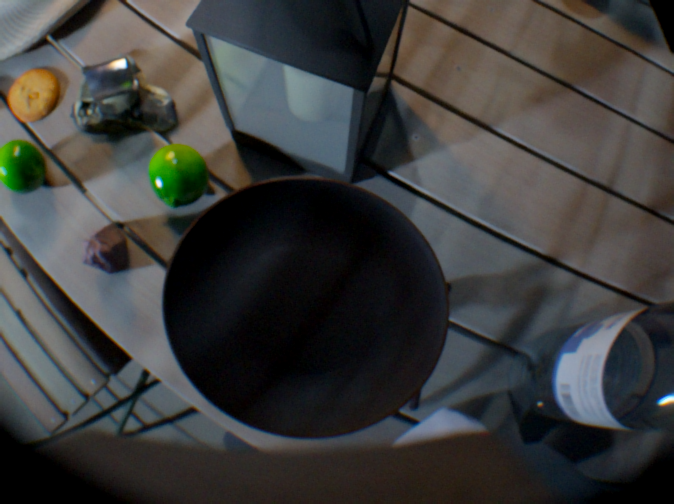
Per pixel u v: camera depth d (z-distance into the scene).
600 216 0.433
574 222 0.430
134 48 0.527
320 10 0.301
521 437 0.290
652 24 0.598
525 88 0.528
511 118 0.504
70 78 0.493
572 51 0.563
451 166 0.467
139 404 0.761
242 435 0.287
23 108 0.454
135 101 0.469
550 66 0.548
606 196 0.447
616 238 0.416
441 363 0.343
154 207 0.417
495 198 0.447
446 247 0.414
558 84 0.533
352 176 0.429
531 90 0.527
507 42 0.567
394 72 0.533
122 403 0.553
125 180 0.430
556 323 0.363
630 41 0.578
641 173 0.462
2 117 0.450
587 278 0.402
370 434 0.297
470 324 0.367
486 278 0.395
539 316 0.369
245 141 0.453
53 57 0.508
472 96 0.519
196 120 0.480
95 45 0.524
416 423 0.799
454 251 0.412
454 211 0.445
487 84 0.529
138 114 0.463
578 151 0.480
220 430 0.754
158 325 0.344
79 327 0.533
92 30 0.537
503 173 0.464
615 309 0.368
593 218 0.432
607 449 0.269
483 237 0.421
